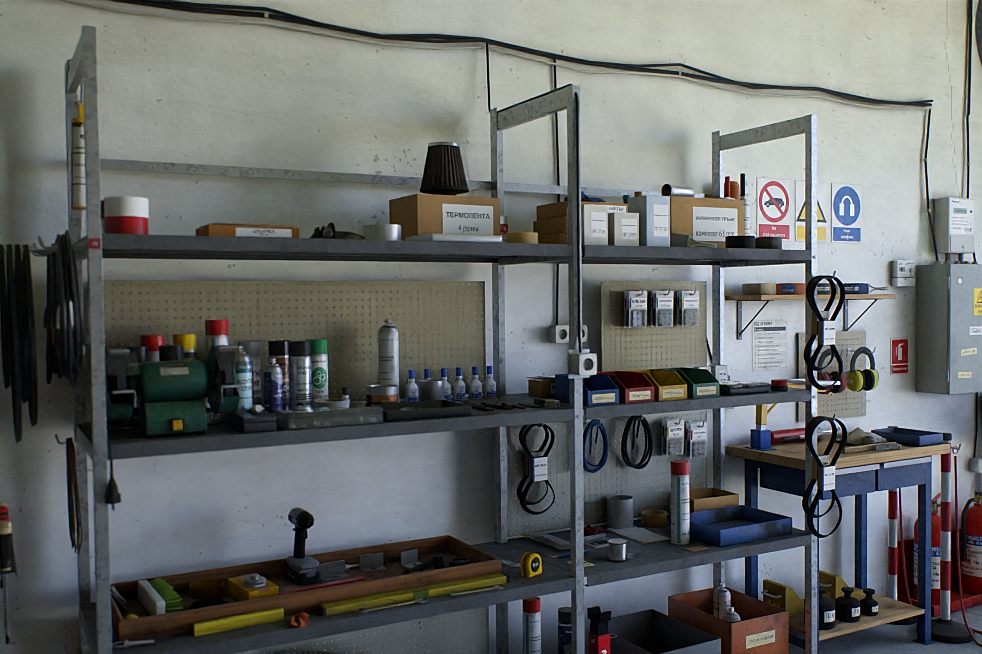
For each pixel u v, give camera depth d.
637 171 3.746
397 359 3.048
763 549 3.313
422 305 3.215
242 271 2.997
